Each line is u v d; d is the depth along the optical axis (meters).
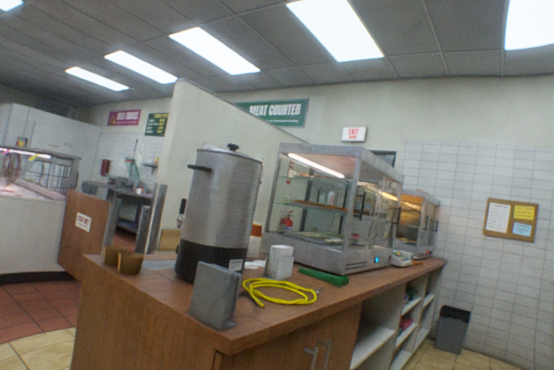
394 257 2.239
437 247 3.567
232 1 3.073
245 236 1.045
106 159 7.910
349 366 1.329
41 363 1.775
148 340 0.803
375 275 1.740
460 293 3.358
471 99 3.574
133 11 3.495
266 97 5.336
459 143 3.590
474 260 3.332
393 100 4.105
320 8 2.932
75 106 9.760
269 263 1.242
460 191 3.516
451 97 3.707
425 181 3.743
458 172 3.555
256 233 1.616
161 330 0.779
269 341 0.805
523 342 2.954
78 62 5.512
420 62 3.576
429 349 3.114
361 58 3.747
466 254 3.387
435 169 3.700
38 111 7.160
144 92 6.926
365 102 4.320
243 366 0.729
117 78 6.179
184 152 2.836
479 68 3.381
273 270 1.229
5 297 2.507
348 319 1.243
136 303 0.851
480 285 3.257
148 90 6.717
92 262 1.017
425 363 2.752
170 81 5.854
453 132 3.645
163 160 2.750
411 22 2.865
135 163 7.268
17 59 5.865
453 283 3.416
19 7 3.841
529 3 2.303
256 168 1.049
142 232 3.944
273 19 3.275
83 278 1.042
